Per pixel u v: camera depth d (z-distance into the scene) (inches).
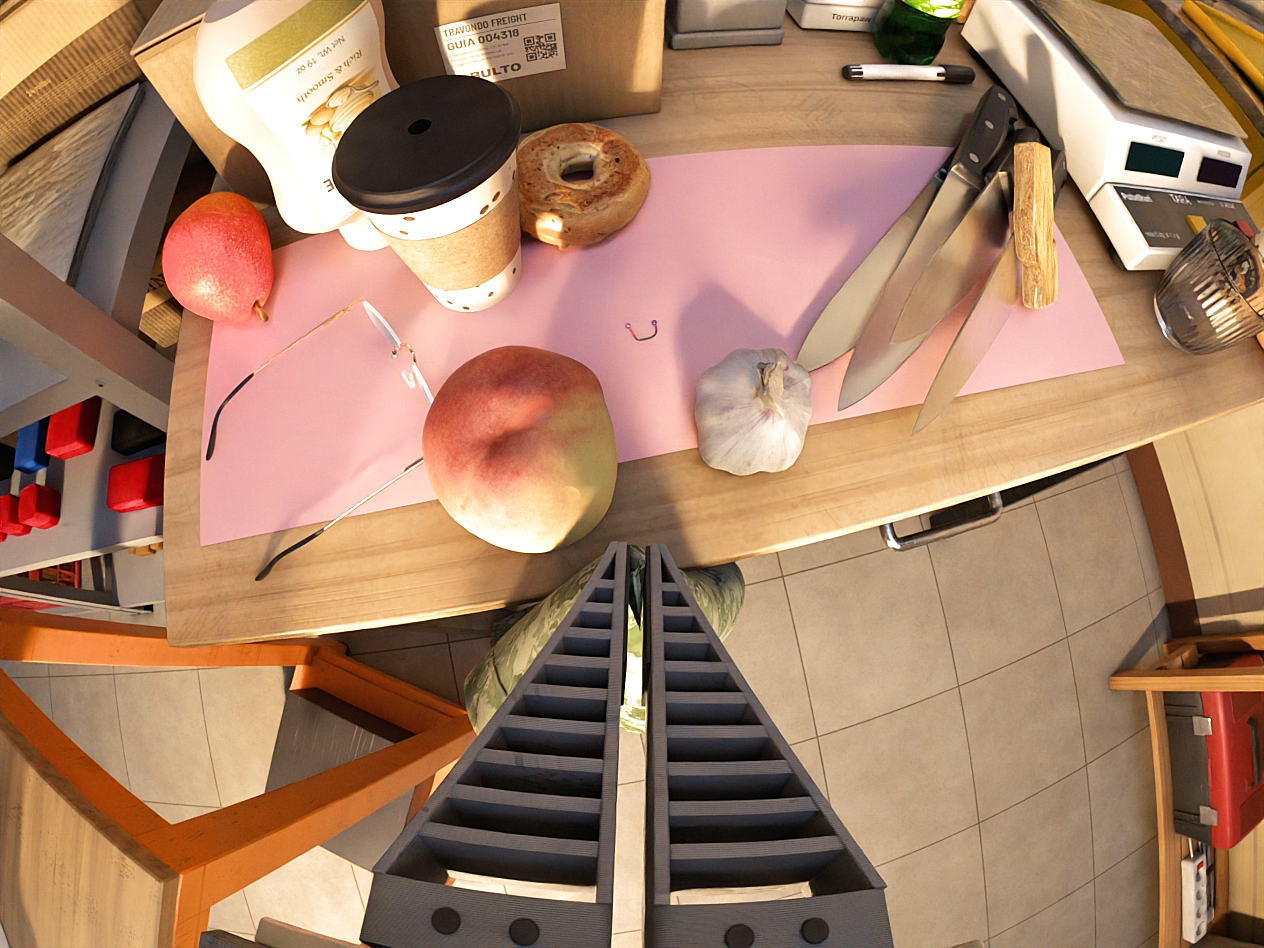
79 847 6.85
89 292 10.79
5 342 10.52
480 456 8.07
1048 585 42.80
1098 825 35.80
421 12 9.23
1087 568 43.09
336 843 28.81
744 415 9.45
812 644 42.09
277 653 31.43
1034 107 13.31
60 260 10.67
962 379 10.03
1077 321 12.00
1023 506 44.91
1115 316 12.13
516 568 10.42
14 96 10.89
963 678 40.85
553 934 2.57
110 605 36.50
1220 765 26.43
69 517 22.93
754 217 12.61
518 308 11.91
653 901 2.81
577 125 12.10
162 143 12.39
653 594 5.30
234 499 10.75
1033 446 11.04
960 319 11.90
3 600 30.94
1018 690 40.28
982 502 36.48
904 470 10.90
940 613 42.48
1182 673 31.36
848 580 43.44
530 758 3.68
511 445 8.12
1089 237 12.92
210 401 11.43
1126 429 11.17
